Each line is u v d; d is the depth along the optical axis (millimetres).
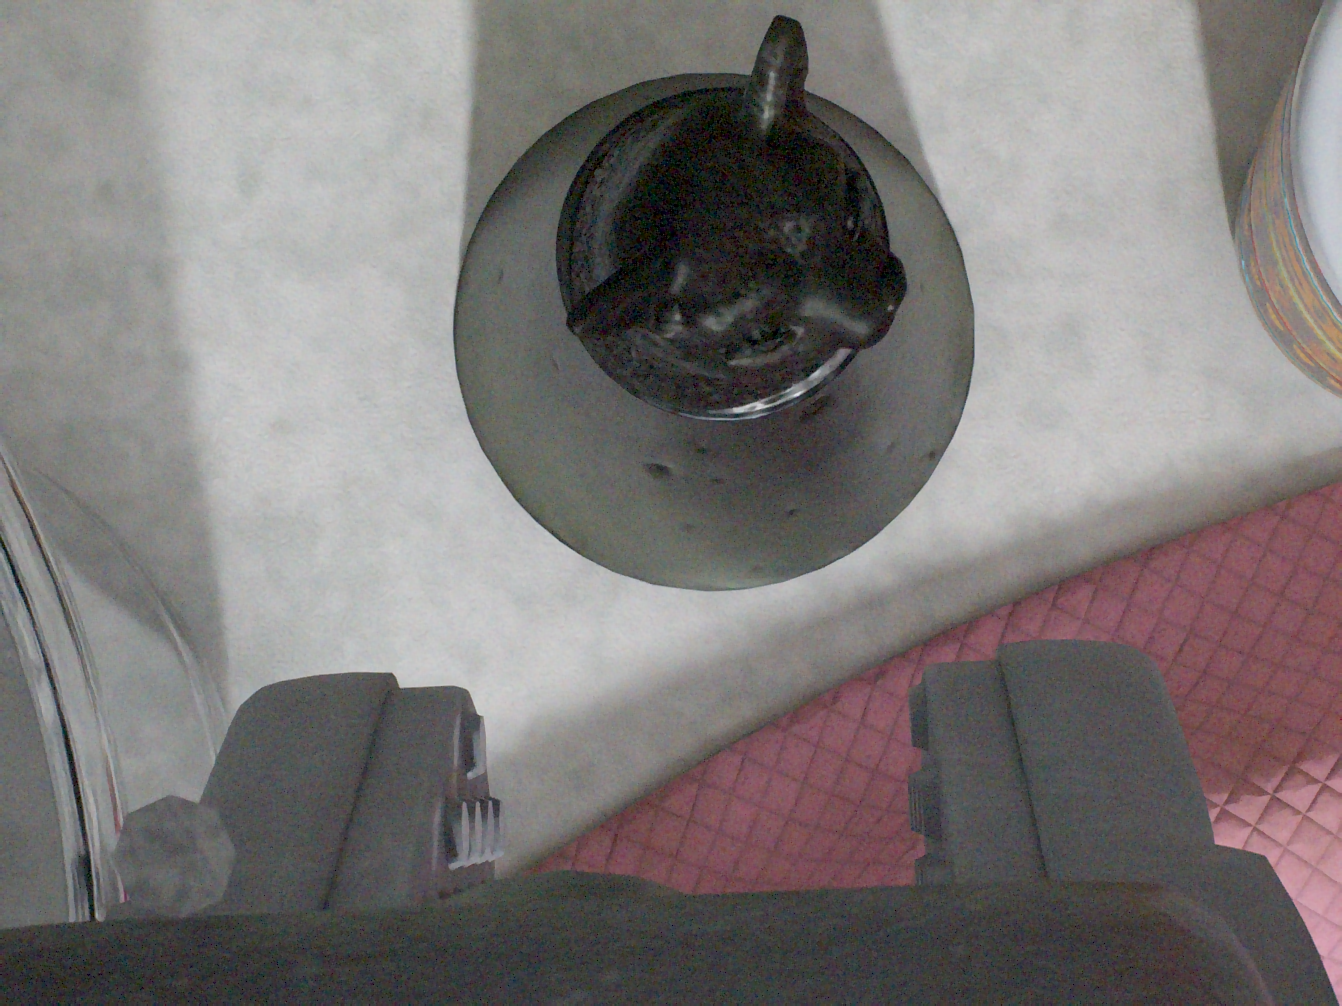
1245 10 288
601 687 284
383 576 285
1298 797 266
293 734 117
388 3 288
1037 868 104
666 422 241
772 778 281
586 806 283
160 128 288
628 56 288
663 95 279
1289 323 263
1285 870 267
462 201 287
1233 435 285
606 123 275
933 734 116
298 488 285
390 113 288
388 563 285
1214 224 287
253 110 288
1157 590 282
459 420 286
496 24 288
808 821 280
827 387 240
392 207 287
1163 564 282
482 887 53
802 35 205
